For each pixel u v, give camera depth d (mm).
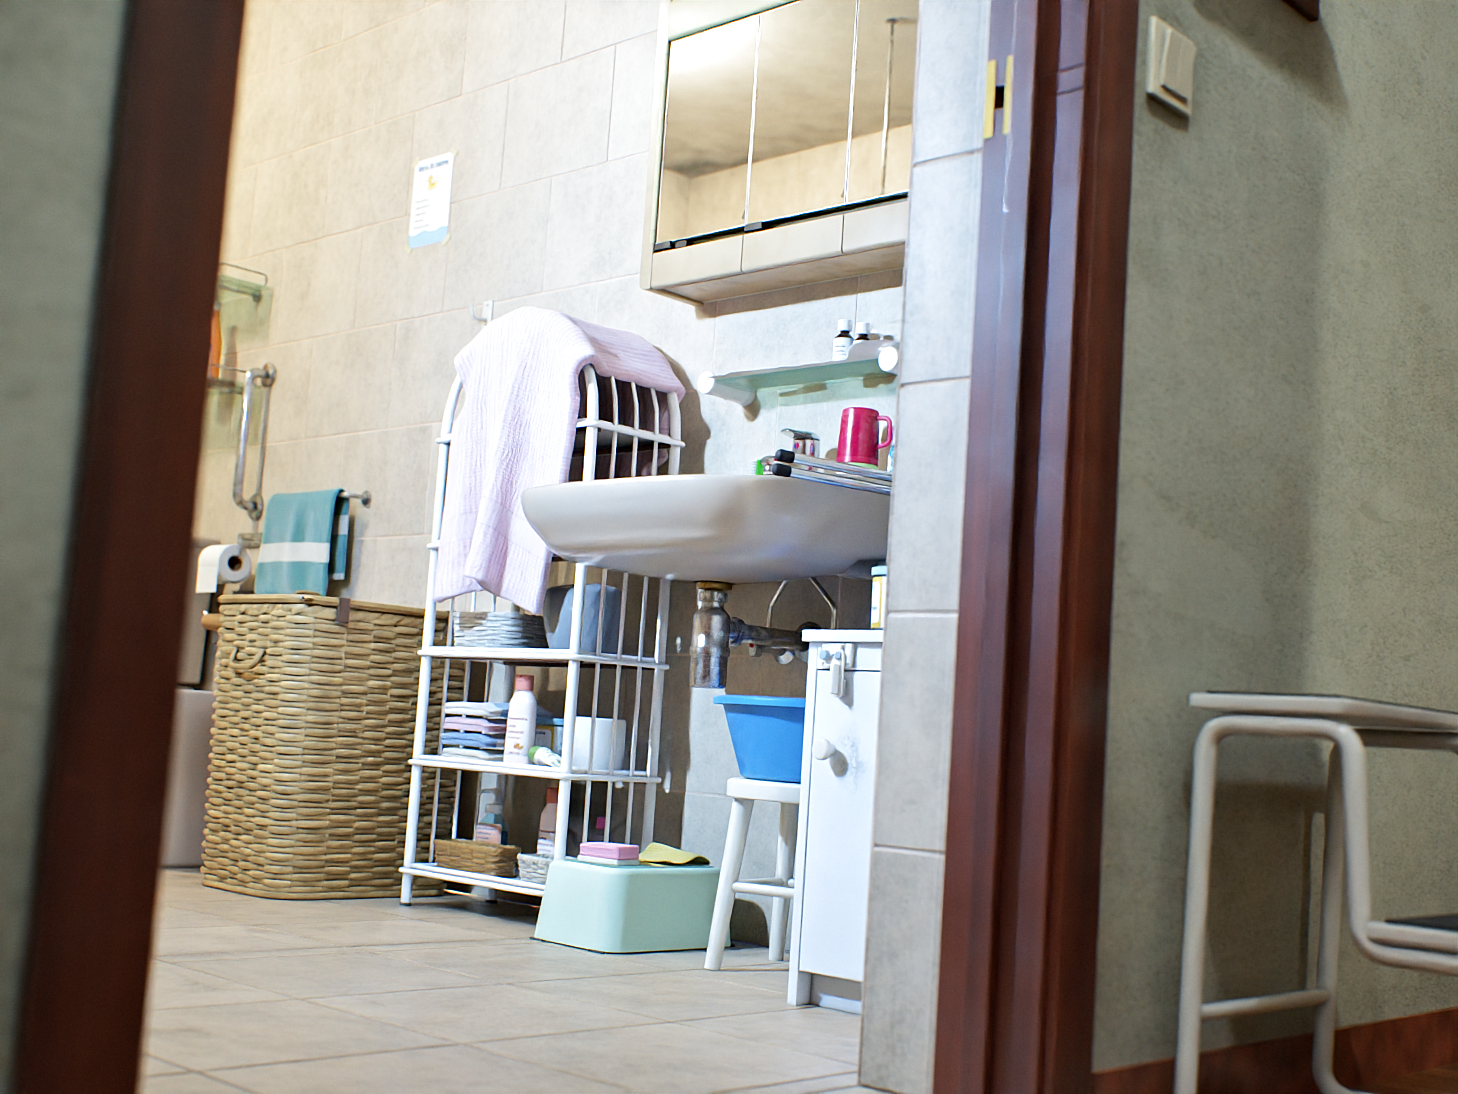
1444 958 1535
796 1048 2047
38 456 905
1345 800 1614
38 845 897
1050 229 1669
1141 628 1722
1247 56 1917
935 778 1828
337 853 3328
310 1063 1774
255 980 2284
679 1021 2191
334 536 4030
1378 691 2134
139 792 927
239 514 4405
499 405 3246
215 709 3721
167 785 939
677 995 2398
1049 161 1680
